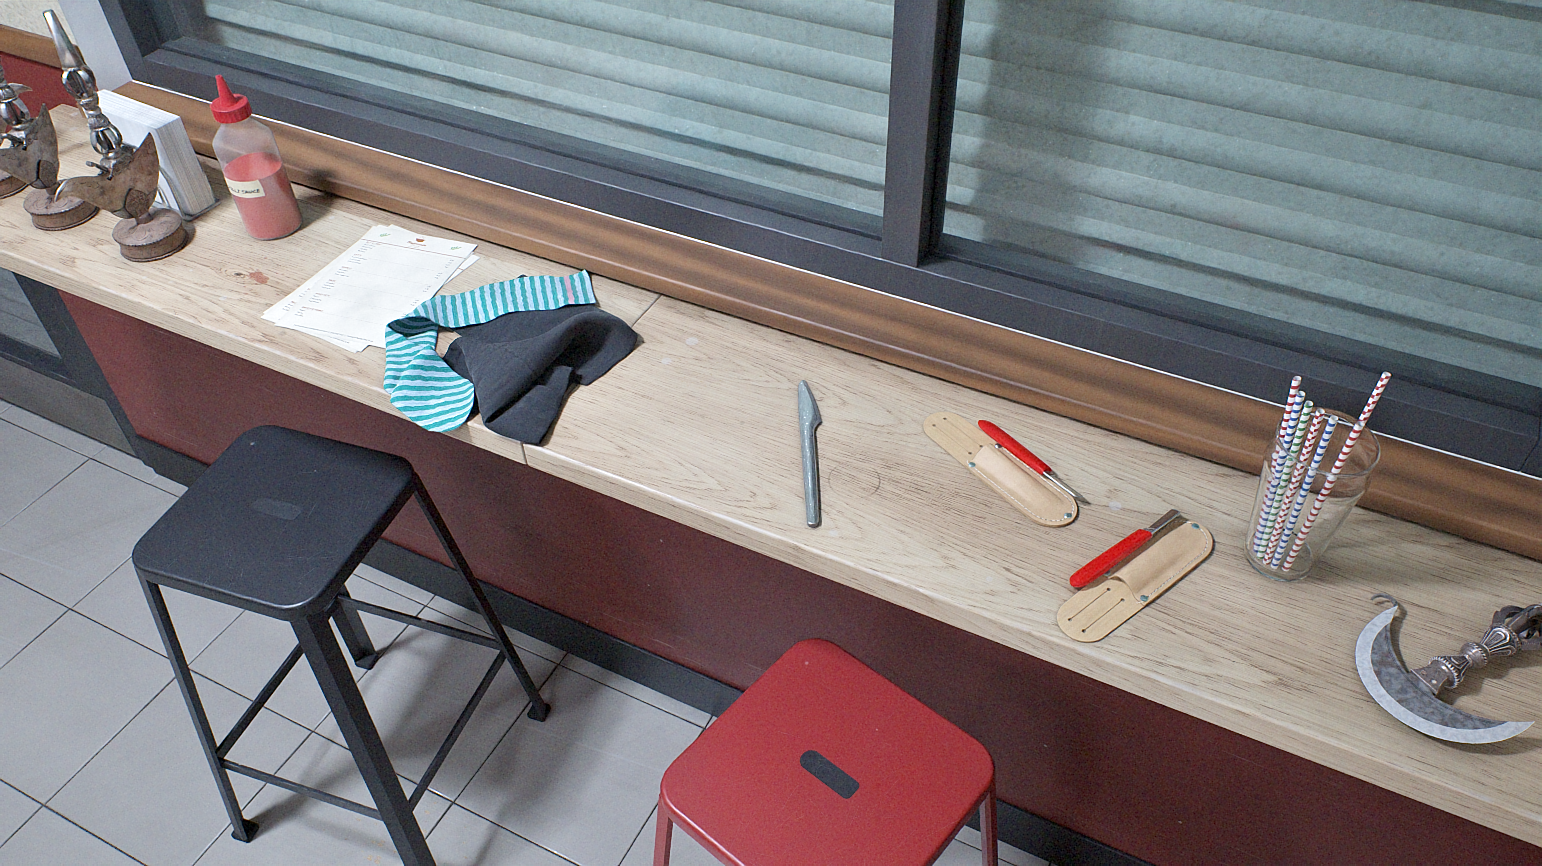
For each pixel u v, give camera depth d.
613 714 2.032
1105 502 1.128
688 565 1.768
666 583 1.830
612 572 1.884
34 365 2.422
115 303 1.411
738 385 1.258
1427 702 0.947
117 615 2.202
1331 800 1.443
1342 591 1.046
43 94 1.748
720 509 1.128
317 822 1.893
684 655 1.951
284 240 1.467
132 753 1.990
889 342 1.258
